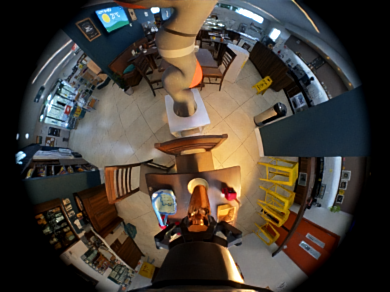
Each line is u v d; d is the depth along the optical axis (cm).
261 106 145.3
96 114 132.0
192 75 28.5
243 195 119.9
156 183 50.0
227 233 6.6
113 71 70.5
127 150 124.2
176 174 51.5
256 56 136.8
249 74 161.5
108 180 36.9
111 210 80.5
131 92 133.4
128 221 98.5
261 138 121.0
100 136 124.4
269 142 101.6
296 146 49.5
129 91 125.8
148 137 128.6
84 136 120.2
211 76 102.8
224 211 47.9
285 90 158.9
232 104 141.1
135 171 120.2
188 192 50.1
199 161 81.4
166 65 64.7
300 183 101.7
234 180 51.8
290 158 132.2
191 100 53.1
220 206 48.6
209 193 50.3
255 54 135.0
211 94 142.3
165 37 7.9
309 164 28.2
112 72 70.4
